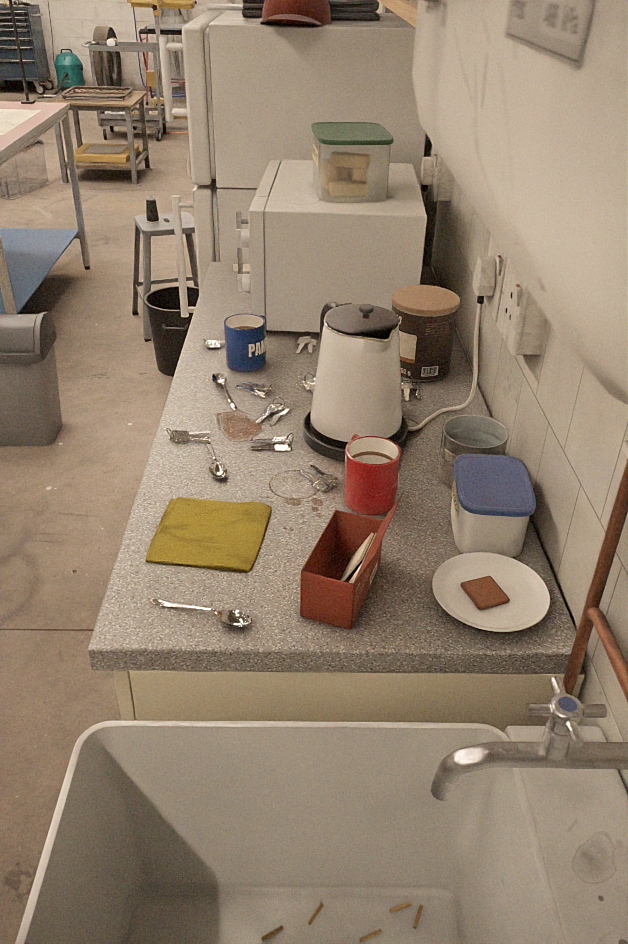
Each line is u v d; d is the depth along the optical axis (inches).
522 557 42.71
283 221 61.15
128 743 35.37
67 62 385.96
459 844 39.11
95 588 91.51
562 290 6.83
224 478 48.48
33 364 108.98
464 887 39.68
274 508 45.97
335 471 49.41
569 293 6.73
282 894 40.85
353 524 41.11
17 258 160.42
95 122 333.88
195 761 36.03
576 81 6.13
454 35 11.18
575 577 38.57
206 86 75.04
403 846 39.38
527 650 36.98
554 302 7.06
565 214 6.45
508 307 45.52
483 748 24.55
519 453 48.66
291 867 40.16
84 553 96.76
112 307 163.28
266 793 37.22
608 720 35.35
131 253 192.45
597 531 35.81
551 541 42.29
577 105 6.11
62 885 31.09
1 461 113.61
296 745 35.56
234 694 38.30
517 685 38.12
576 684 38.11
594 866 29.92
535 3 7.20
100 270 181.80
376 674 37.60
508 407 51.38
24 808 68.09
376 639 37.34
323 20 72.96
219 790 37.08
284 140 77.39
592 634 36.27
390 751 35.83
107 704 77.54
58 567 94.48
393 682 37.93
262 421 54.49
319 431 50.92
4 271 127.64
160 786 36.88
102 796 36.29
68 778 32.54
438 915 40.16
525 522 41.48
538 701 38.78
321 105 75.67
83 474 111.27
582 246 6.28
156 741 35.33
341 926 39.60
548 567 42.06
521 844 31.78
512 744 24.63
